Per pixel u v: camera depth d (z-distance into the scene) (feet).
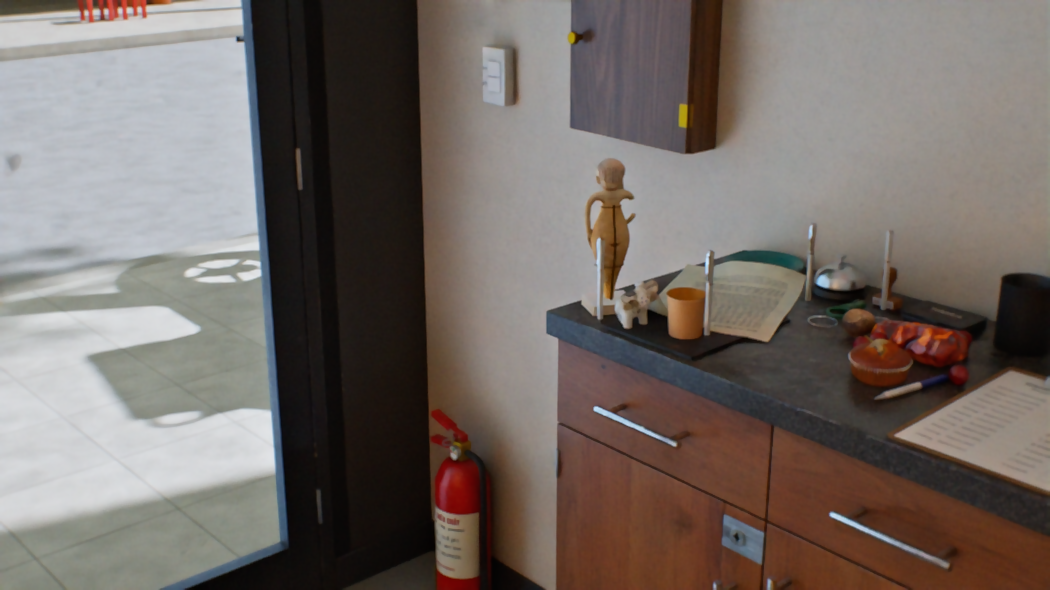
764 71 7.121
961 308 6.502
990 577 4.939
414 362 10.248
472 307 9.706
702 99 7.325
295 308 9.356
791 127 7.065
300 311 9.392
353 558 10.305
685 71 7.207
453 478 9.634
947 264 6.508
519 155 8.892
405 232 9.856
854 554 5.430
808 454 5.503
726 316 6.381
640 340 6.100
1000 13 6.000
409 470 10.504
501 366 9.590
